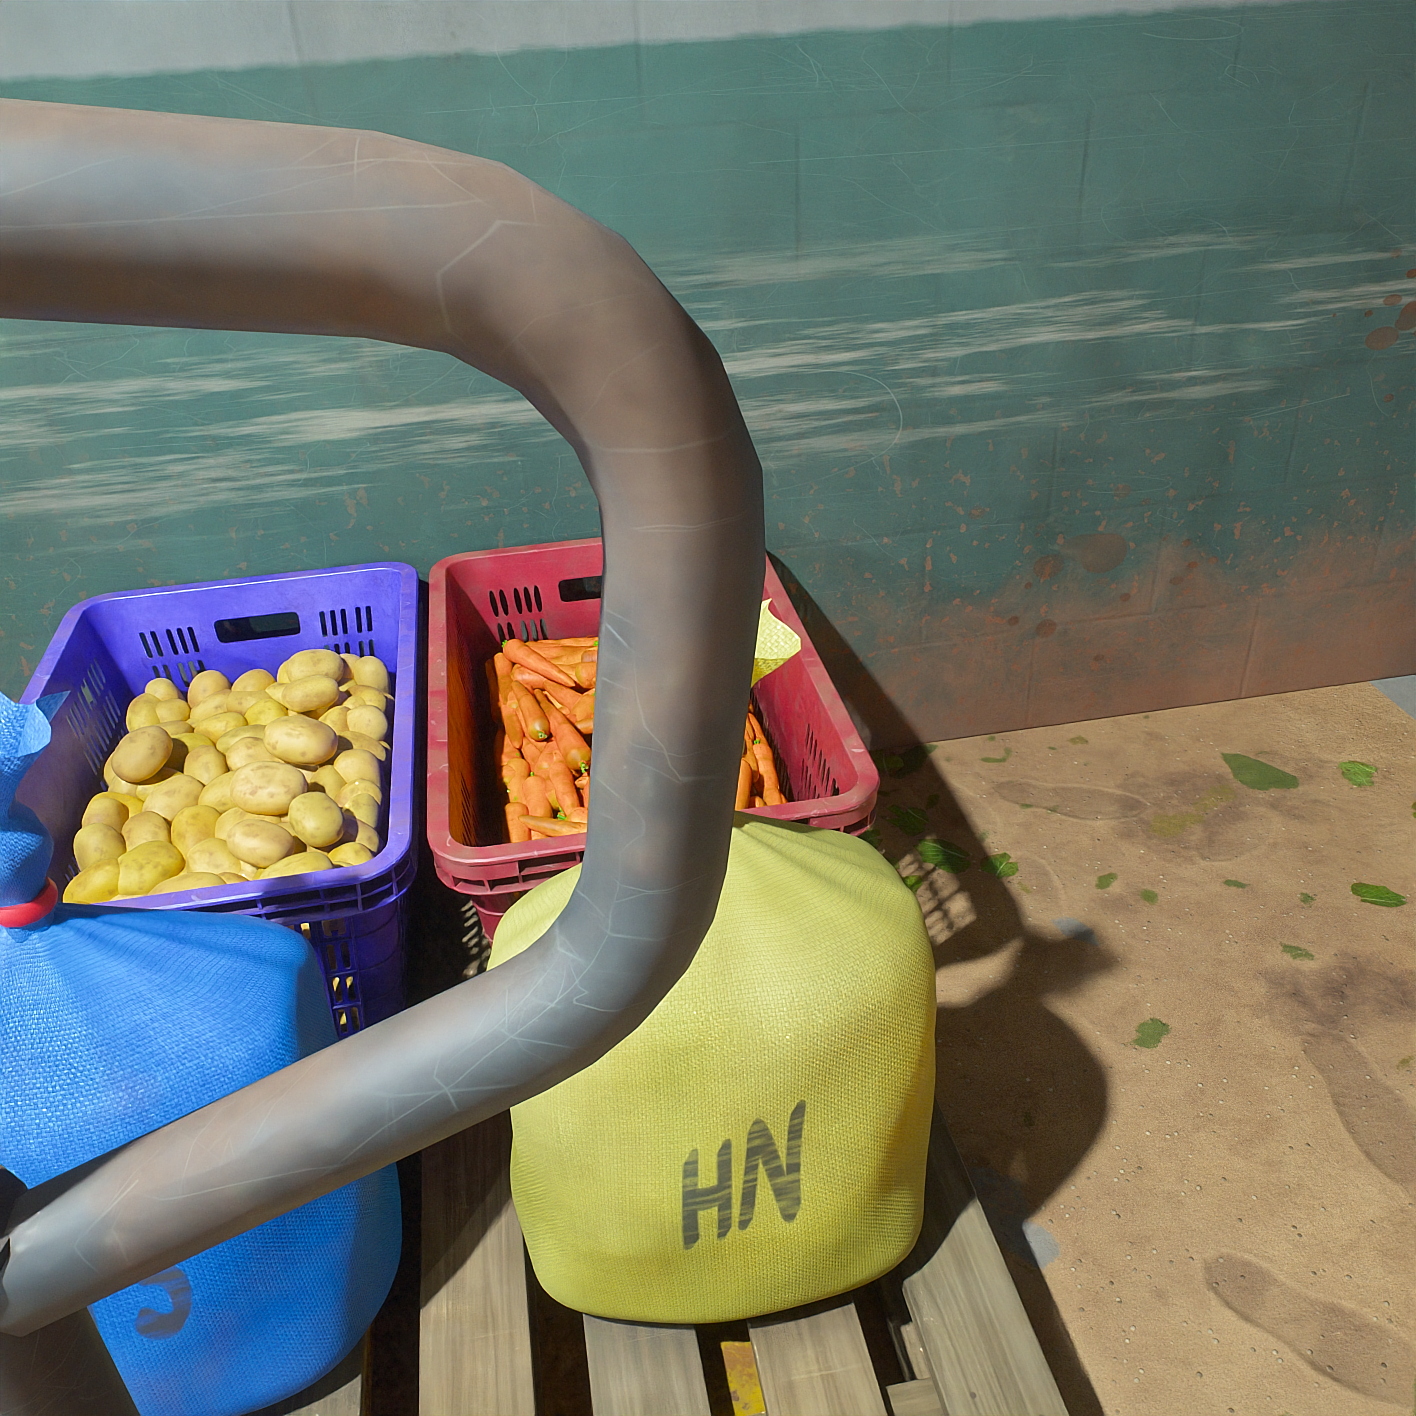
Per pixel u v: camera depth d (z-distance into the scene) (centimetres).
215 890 121.7
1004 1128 152.1
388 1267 116.9
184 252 16.7
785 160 167.4
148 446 171.2
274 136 16.9
